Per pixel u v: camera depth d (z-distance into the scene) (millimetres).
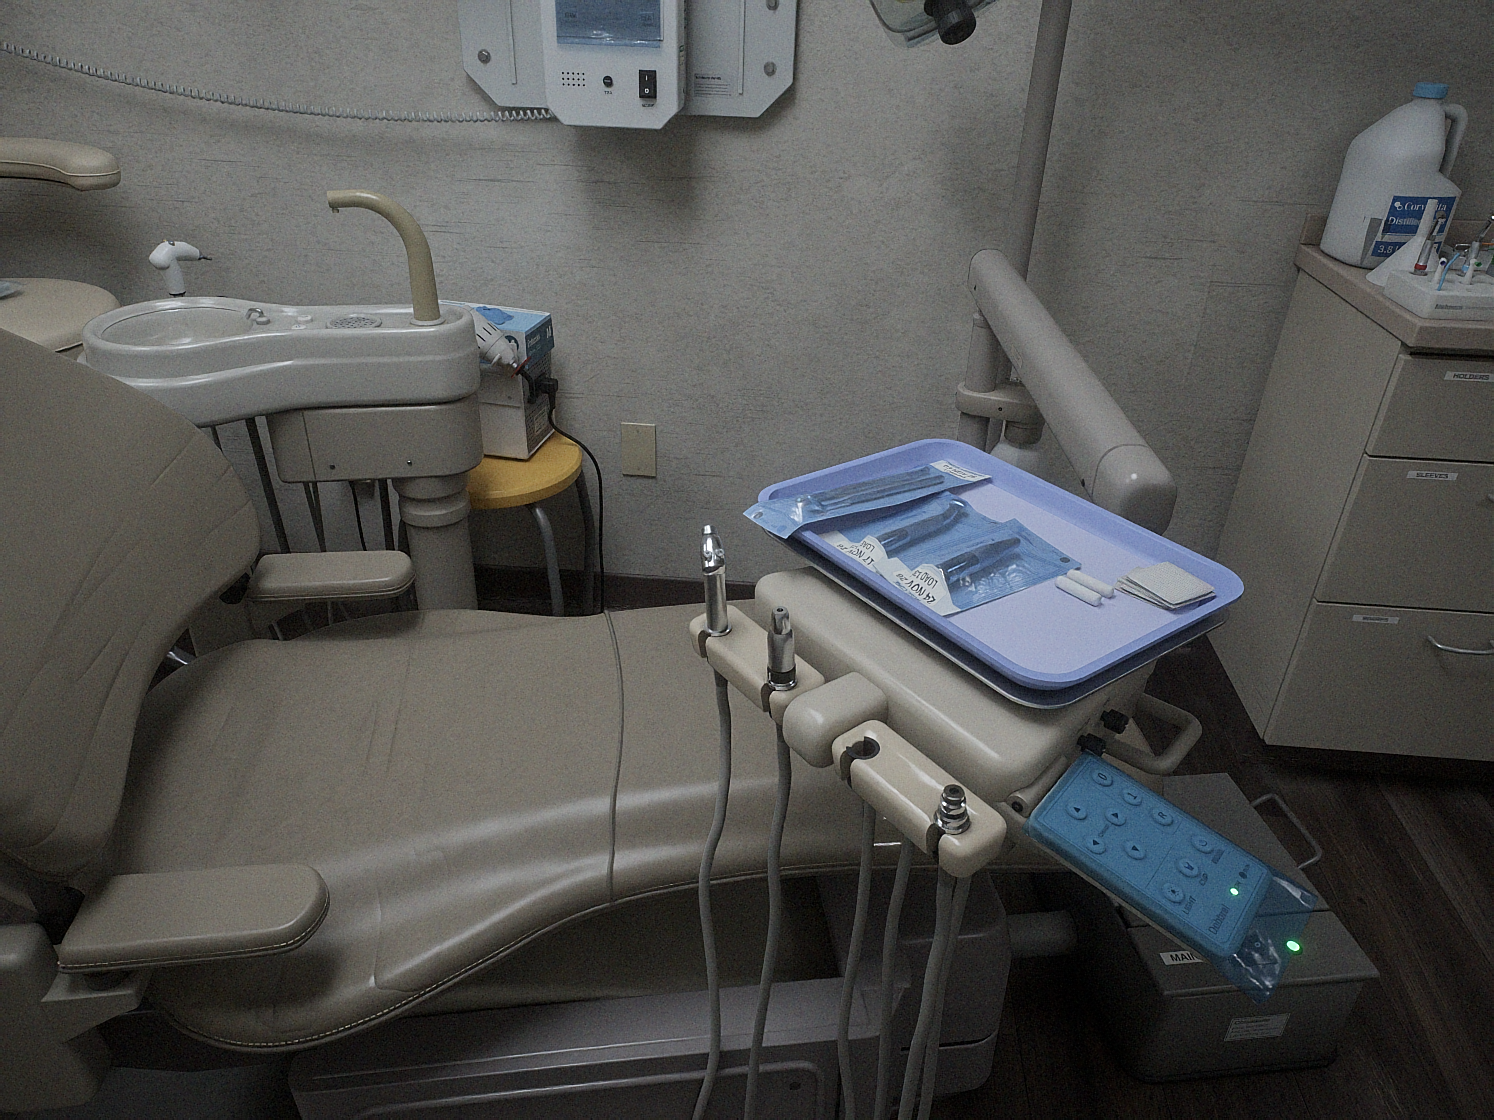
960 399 1650
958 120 1798
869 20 1734
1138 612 819
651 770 1103
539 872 1044
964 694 764
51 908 909
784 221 1903
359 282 2021
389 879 1035
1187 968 1358
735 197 1889
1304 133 1768
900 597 795
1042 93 1578
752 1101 1059
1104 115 1777
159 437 1230
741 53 1743
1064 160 1816
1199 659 2198
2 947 871
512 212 1933
